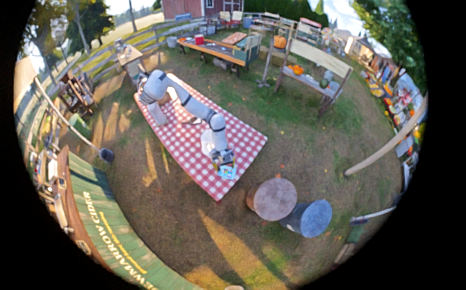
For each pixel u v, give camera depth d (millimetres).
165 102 1117
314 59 1569
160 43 5015
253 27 5424
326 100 1978
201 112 502
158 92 400
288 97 2442
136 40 6479
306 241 411
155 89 390
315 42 5229
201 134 877
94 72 3689
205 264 360
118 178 1106
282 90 2588
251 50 2415
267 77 3001
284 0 8649
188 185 1240
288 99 2393
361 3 2013
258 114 2118
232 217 929
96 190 598
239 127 921
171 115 1005
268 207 623
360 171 857
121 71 3486
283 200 618
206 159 733
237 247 589
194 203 1061
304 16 8109
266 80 2853
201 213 967
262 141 823
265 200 675
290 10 8661
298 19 8837
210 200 1105
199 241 657
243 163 708
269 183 792
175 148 782
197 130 902
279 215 556
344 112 1995
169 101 1132
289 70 2132
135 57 2207
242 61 2502
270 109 2195
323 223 335
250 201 845
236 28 7534
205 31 5595
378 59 3876
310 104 2261
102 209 437
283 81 2878
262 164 1448
